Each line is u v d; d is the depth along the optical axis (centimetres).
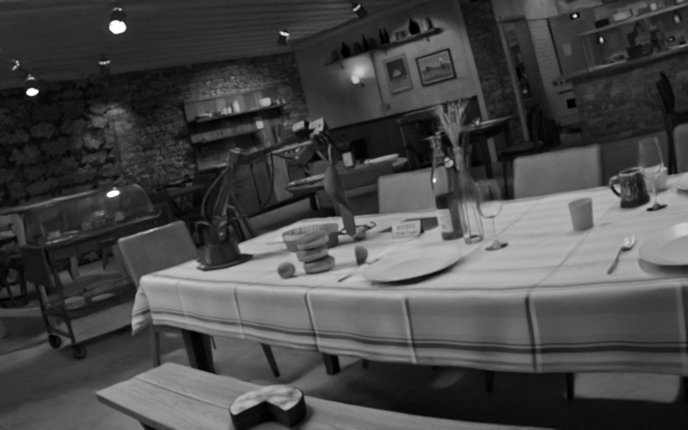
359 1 833.0
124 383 194.9
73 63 808.0
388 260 162.2
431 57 877.8
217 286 190.1
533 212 171.4
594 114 684.5
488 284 121.2
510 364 109.5
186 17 690.3
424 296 127.6
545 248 131.9
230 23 778.3
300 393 145.1
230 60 1014.4
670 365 80.9
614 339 90.2
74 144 822.8
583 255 116.3
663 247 97.9
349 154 463.0
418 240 182.9
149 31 723.4
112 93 859.5
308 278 172.7
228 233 793.1
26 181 773.0
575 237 131.2
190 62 962.7
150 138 894.6
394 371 248.6
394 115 946.6
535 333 104.7
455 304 120.3
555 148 768.6
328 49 1040.2
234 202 451.9
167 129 915.4
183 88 945.5
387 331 136.3
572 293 98.3
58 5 521.2
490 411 184.0
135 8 599.1
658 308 83.0
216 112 945.4
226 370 304.0
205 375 188.9
